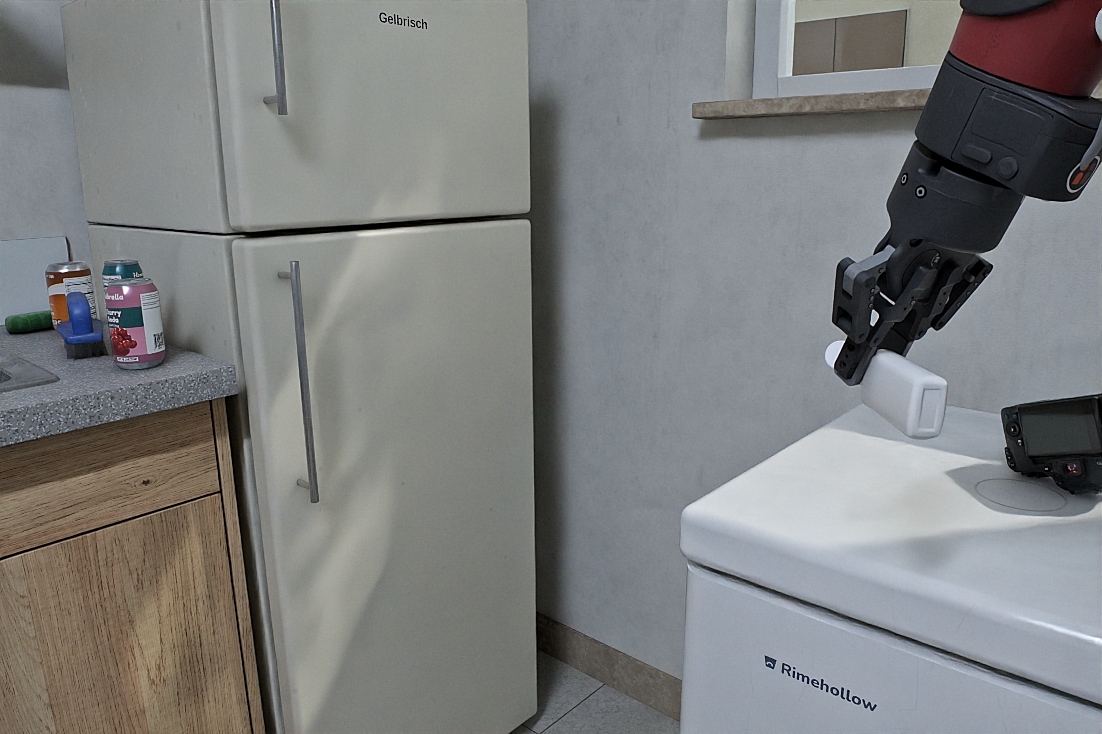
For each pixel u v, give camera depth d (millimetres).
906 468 822
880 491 764
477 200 1302
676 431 1562
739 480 796
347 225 1135
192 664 1103
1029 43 407
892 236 502
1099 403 708
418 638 1354
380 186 1154
